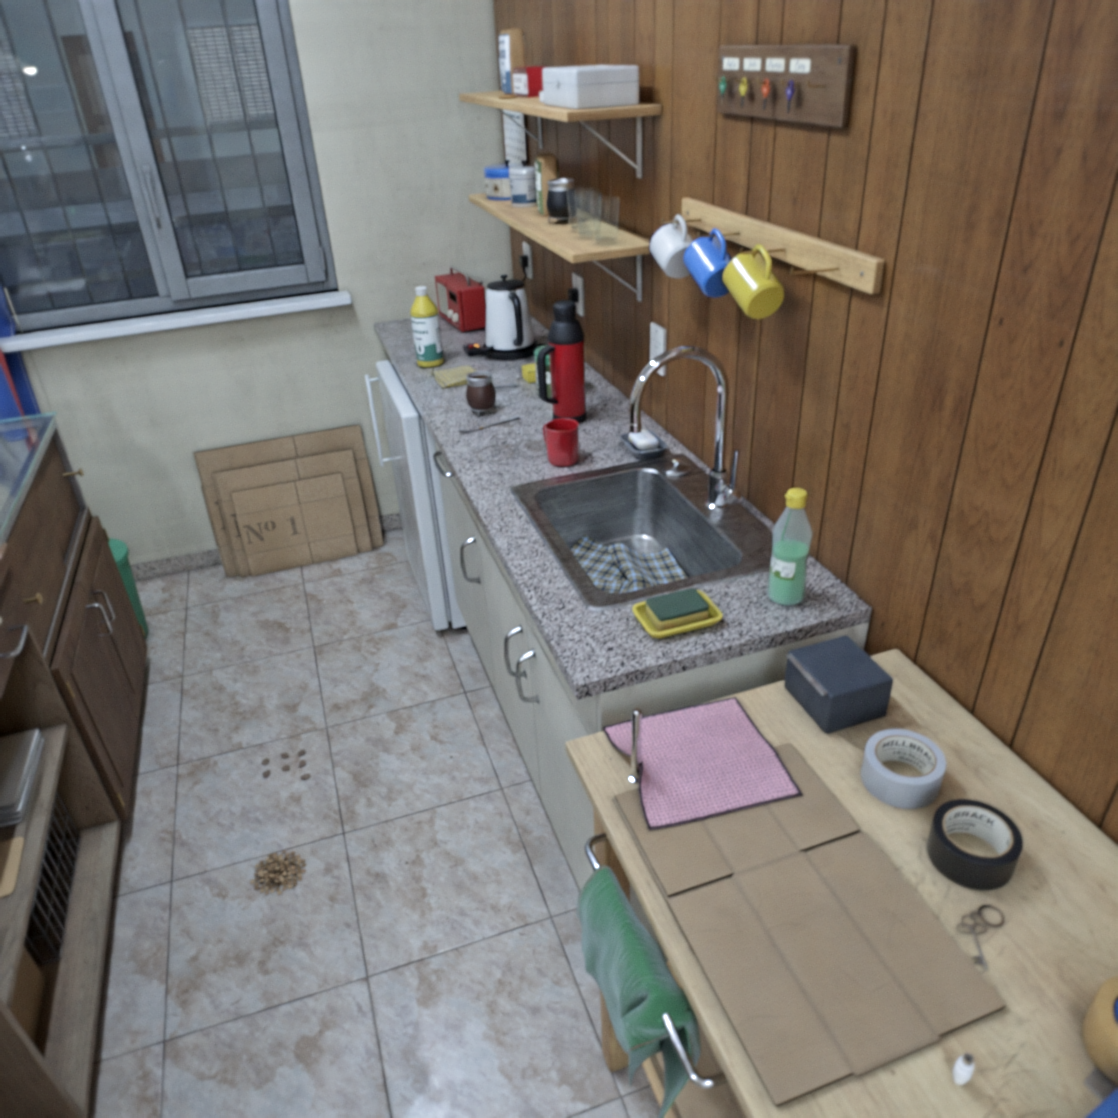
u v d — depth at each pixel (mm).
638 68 1798
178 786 2395
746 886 1043
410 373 2633
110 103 2601
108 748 2145
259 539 3299
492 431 2218
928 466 1274
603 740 1280
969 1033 883
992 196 1054
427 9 2723
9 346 2727
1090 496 1016
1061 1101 821
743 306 1480
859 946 967
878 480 1396
